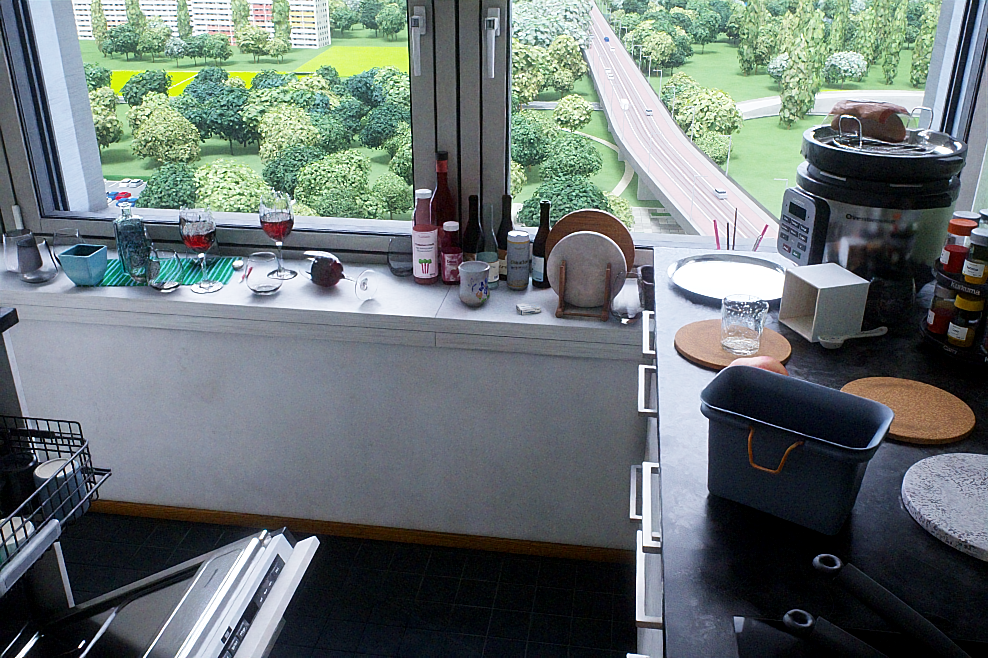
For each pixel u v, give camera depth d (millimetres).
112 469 2568
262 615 1598
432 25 2250
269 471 2489
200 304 2281
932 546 1070
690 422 1331
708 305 1732
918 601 984
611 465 2319
